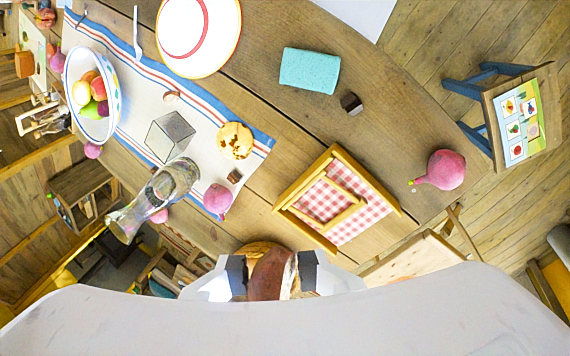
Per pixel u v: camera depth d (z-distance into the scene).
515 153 0.486
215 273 0.095
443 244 0.411
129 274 2.462
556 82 0.329
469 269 0.064
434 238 0.410
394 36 0.803
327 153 0.373
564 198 0.753
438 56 0.774
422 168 0.359
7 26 1.554
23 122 1.152
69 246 2.098
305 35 0.310
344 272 0.091
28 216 1.247
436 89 0.854
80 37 0.427
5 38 1.725
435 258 0.458
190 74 0.393
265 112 0.402
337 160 0.377
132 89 0.468
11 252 1.097
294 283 0.570
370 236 0.475
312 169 0.388
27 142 1.110
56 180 1.393
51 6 0.391
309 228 0.483
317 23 0.294
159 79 0.429
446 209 0.751
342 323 0.054
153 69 0.420
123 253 2.233
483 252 1.182
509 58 0.622
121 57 0.426
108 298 0.059
